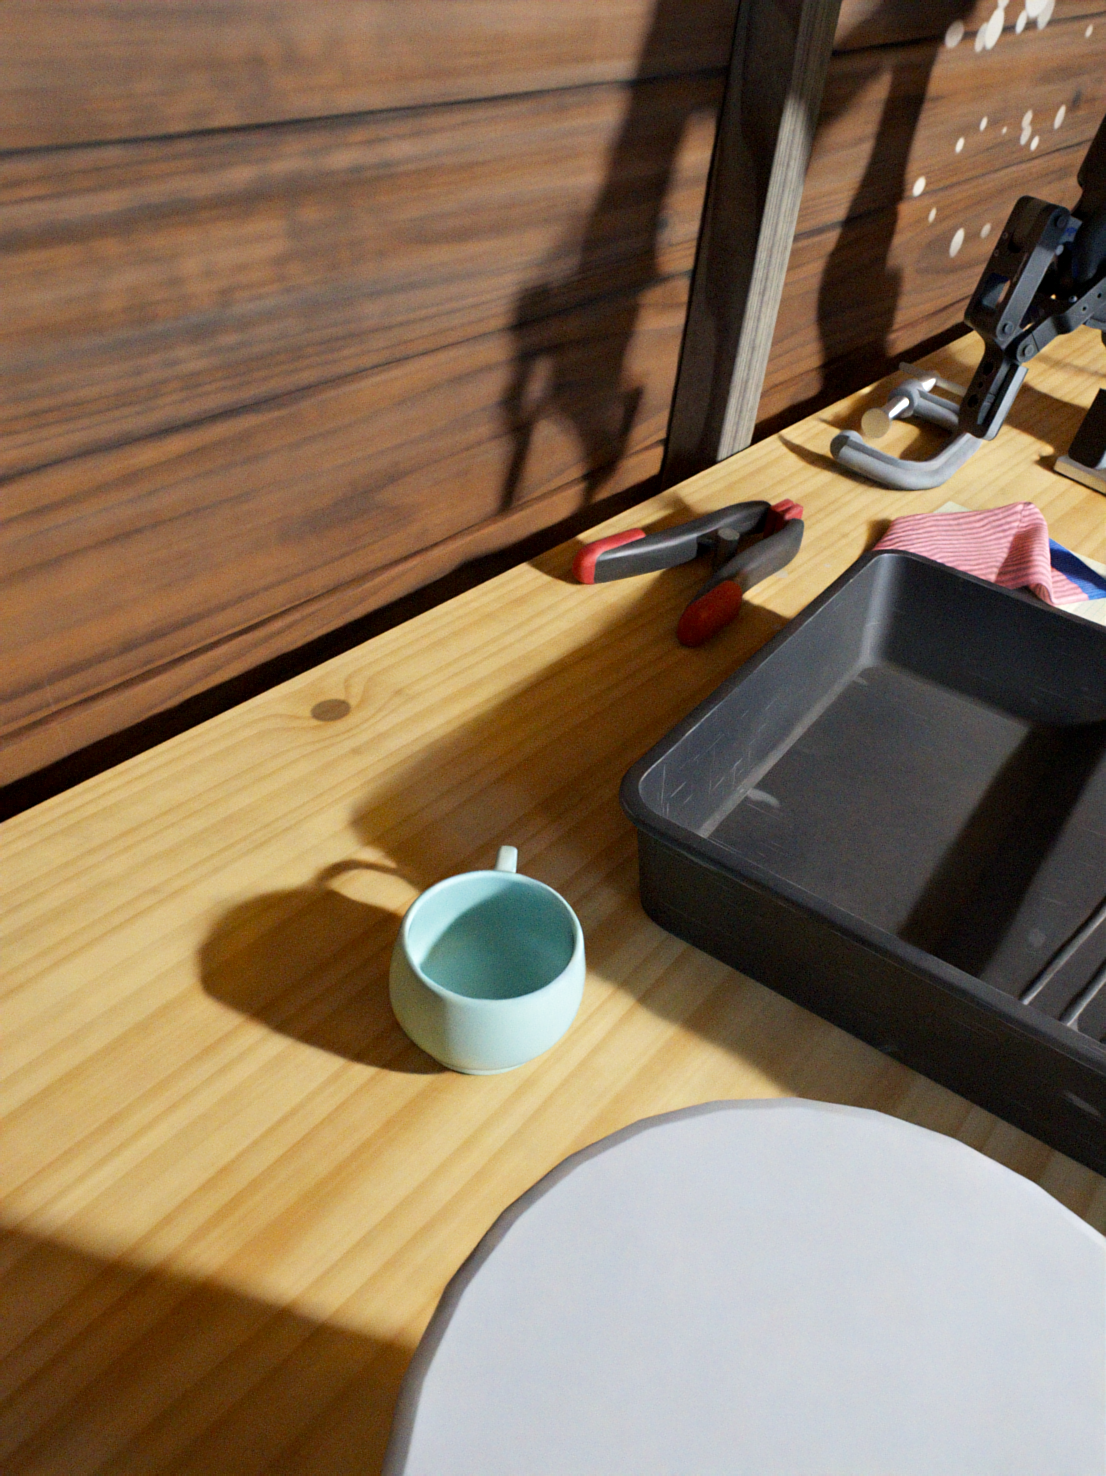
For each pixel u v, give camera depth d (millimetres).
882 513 863
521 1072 461
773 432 1052
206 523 603
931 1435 227
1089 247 595
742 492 859
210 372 567
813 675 644
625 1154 262
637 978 503
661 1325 235
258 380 590
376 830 549
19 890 496
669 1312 237
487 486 766
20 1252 387
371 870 530
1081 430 681
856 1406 229
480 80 620
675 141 767
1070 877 543
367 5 550
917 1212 261
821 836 583
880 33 905
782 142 780
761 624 728
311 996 475
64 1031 449
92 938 483
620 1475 214
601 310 782
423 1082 452
